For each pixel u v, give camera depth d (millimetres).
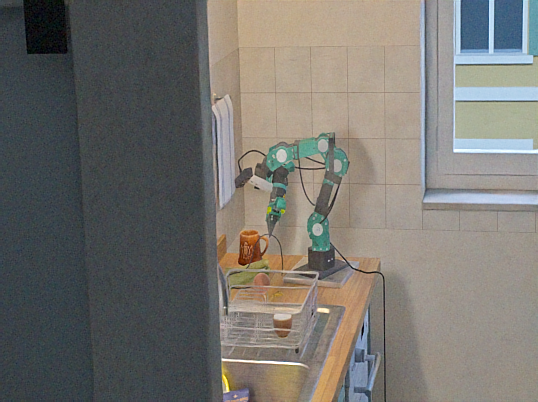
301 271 3609
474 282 4417
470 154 4470
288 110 4449
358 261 4071
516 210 4304
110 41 889
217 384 947
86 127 908
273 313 3293
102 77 896
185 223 905
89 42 893
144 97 892
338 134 4422
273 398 3286
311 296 3482
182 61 878
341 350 3333
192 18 870
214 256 932
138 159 903
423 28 4342
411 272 4467
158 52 881
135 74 889
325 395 3055
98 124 905
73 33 894
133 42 884
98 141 908
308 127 4444
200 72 883
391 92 4341
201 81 887
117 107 898
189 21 871
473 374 4493
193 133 888
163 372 936
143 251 918
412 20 4268
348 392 3536
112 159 908
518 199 4345
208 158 910
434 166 4523
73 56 899
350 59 4352
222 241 4165
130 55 887
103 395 953
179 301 920
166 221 908
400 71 4317
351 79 4367
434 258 4434
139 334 934
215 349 939
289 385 3268
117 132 903
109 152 908
